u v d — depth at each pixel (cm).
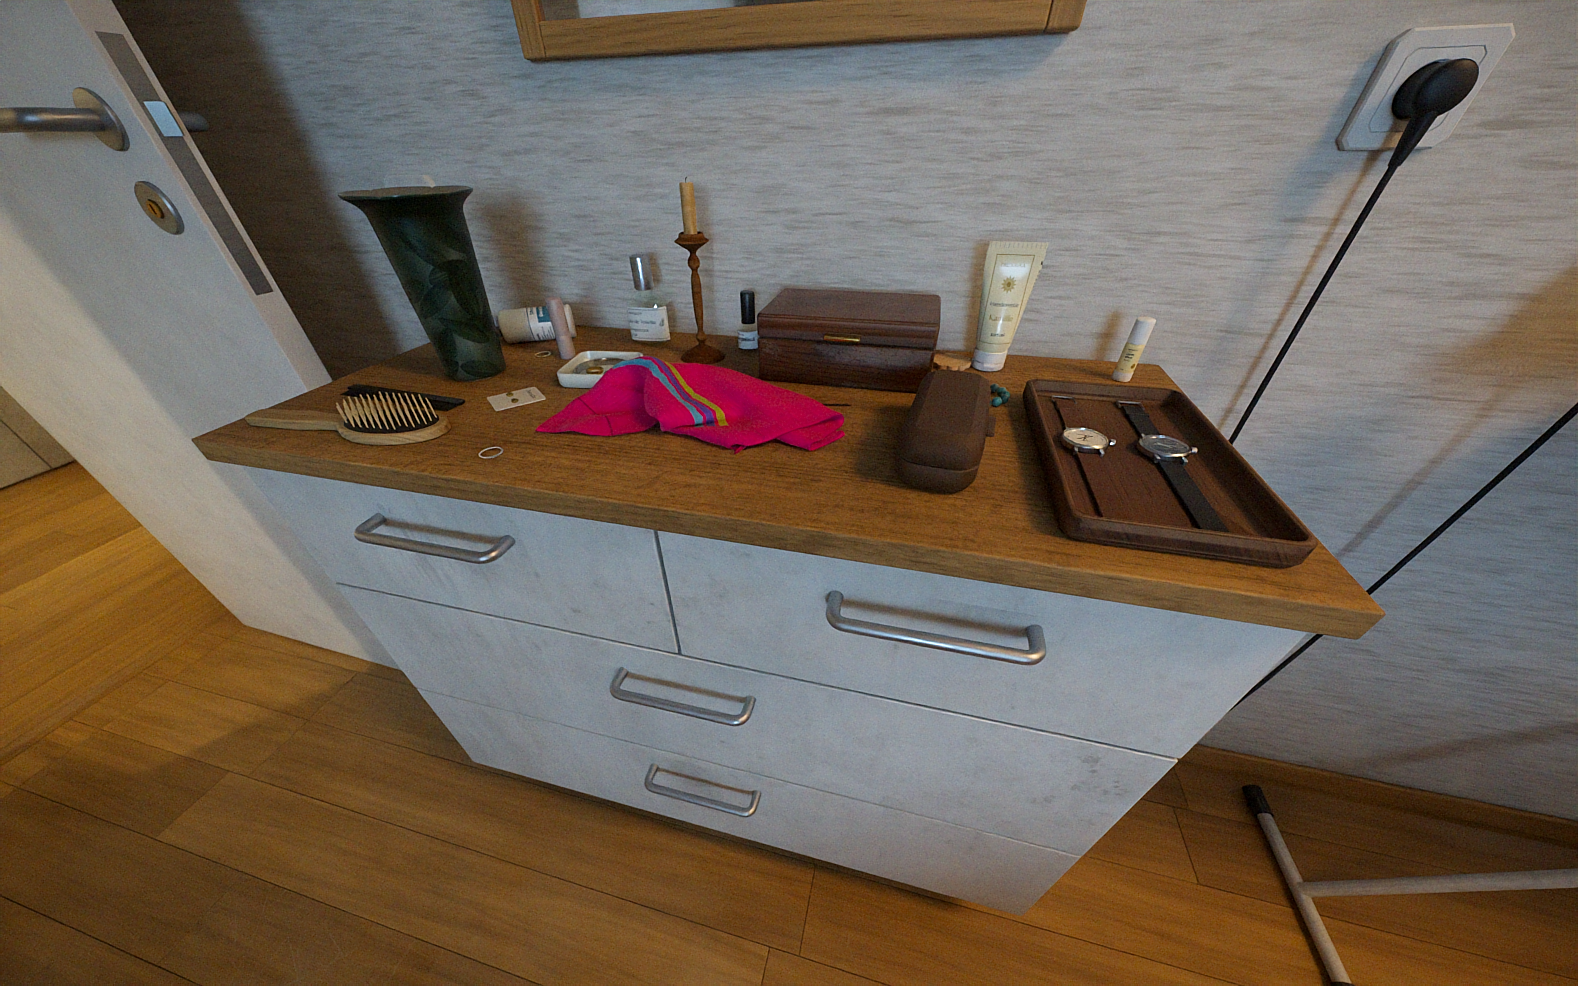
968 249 61.3
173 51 70.6
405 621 67.0
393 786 104.7
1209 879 89.7
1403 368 57.8
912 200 59.7
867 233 63.0
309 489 53.8
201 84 72.4
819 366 57.9
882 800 64.2
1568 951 81.2
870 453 46.7
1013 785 54.7
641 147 63.4
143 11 68.3
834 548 38.4
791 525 38.3
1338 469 65.9
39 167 60.5
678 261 70.8
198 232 59.6
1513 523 64.6
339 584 65.6
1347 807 98.9
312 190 78.1
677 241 58.1
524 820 99.1
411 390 60.1
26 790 105.2
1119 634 38.5
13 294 77.3
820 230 64.1
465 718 82.9
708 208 65.7
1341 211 51.3
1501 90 44.3
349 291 87.8
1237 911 86.0
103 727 116.3
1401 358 57.3
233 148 77.1
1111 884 89.3
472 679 72.9
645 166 64.6
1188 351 62.1
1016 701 46.2
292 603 120.3
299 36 65.4
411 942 84.3
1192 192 53.2
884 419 52.2
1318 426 63.5
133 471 102.0
